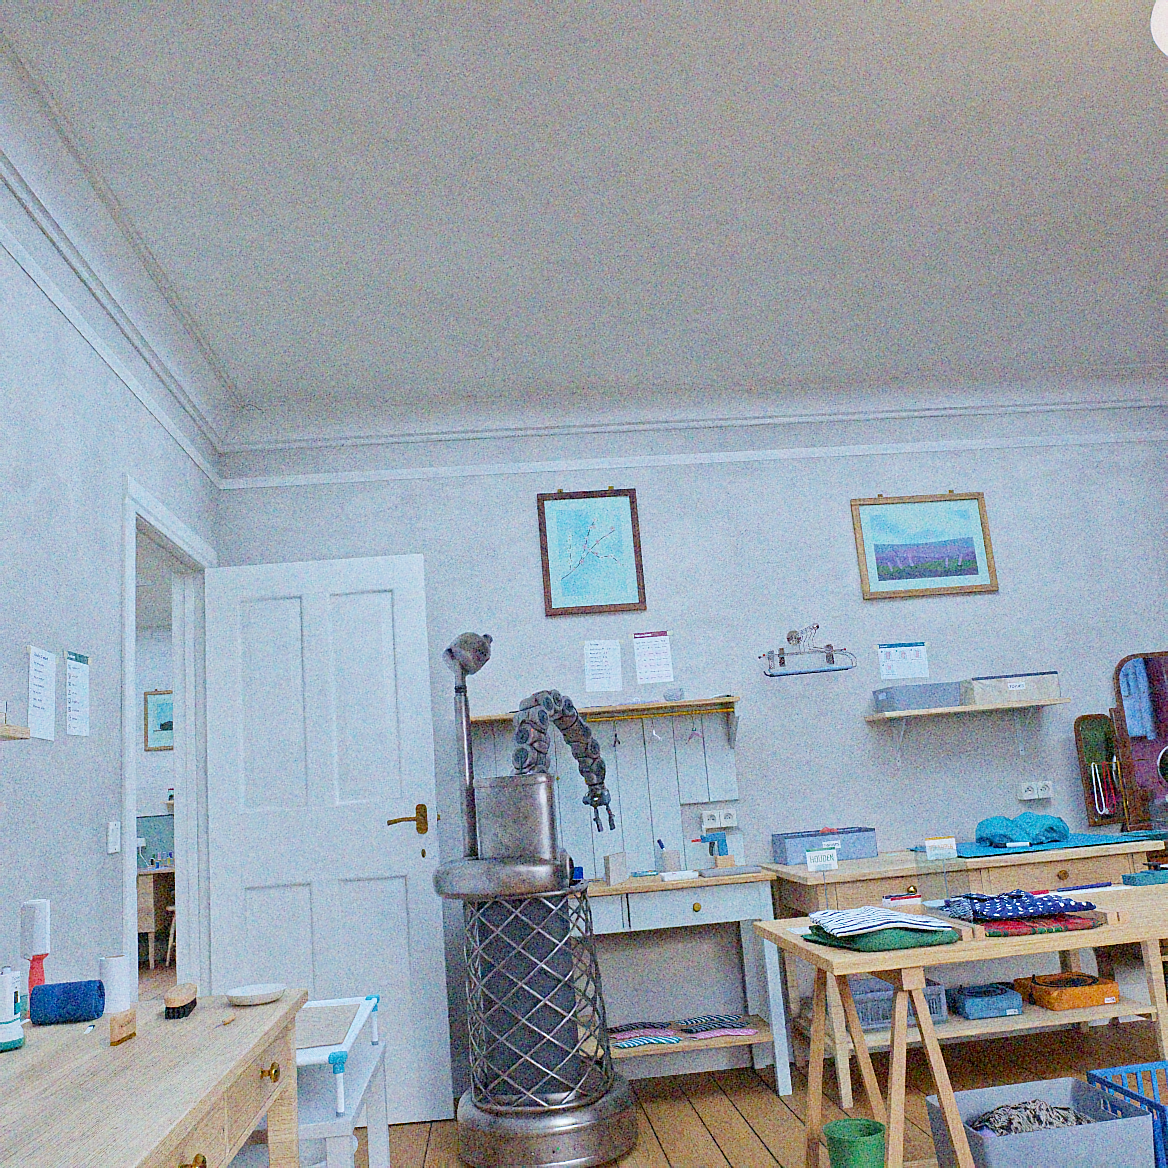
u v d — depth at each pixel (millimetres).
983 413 4661
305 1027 2473
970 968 4195
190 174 2704
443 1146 3393
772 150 2812
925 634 4452
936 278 3642
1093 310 4007
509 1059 3119
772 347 4132
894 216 3203
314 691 3926
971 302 3857
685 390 4456
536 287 3483
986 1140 2065
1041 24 2387
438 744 4209
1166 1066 2403
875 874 3553
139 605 8058
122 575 3084
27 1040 1779
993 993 3725
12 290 2438
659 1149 3207
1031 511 4599
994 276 3659
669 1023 3985
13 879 2256
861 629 4435
